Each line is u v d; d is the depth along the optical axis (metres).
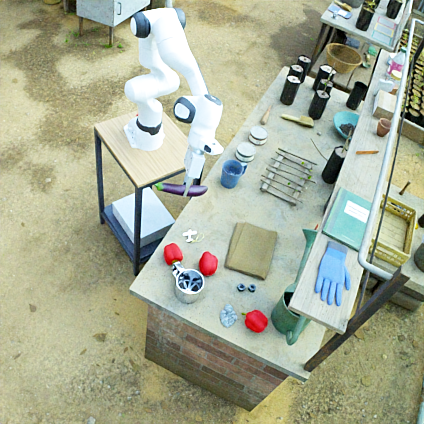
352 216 1.495
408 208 2.660
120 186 2.981
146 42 1.660
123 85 3.674
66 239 2.653
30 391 2.054
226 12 4.859
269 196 2.052
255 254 1.812
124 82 3.702
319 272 1.333
